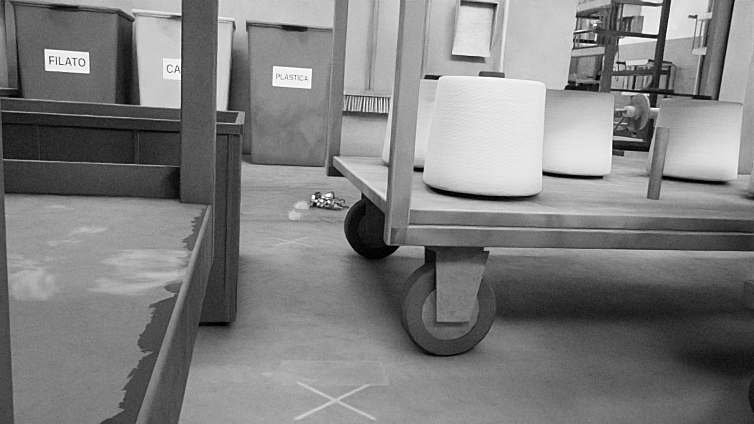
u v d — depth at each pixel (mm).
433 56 3163
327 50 2649
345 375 742
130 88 2911
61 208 513
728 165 1206
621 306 1074
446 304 786
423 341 801
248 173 2404
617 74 5848
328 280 1110
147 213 516
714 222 815
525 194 834
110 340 263
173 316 295
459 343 811
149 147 792
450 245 738
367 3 3049
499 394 719
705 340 938
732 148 1207
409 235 725
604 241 777
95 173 575
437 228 730
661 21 5229
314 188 2144
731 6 3703
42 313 287
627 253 1479
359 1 3040
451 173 833
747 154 3636
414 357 806
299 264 1199
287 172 2508
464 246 742
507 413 677
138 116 1151
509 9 3194
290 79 2647
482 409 682
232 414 637
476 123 812
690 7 7870
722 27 3718
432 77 1125
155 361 245
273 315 921
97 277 344
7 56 2719
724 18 3709
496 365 798
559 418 673
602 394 737
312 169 2656
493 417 666
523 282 1179
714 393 760
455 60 3189
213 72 554
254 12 2955
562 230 763
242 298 986
